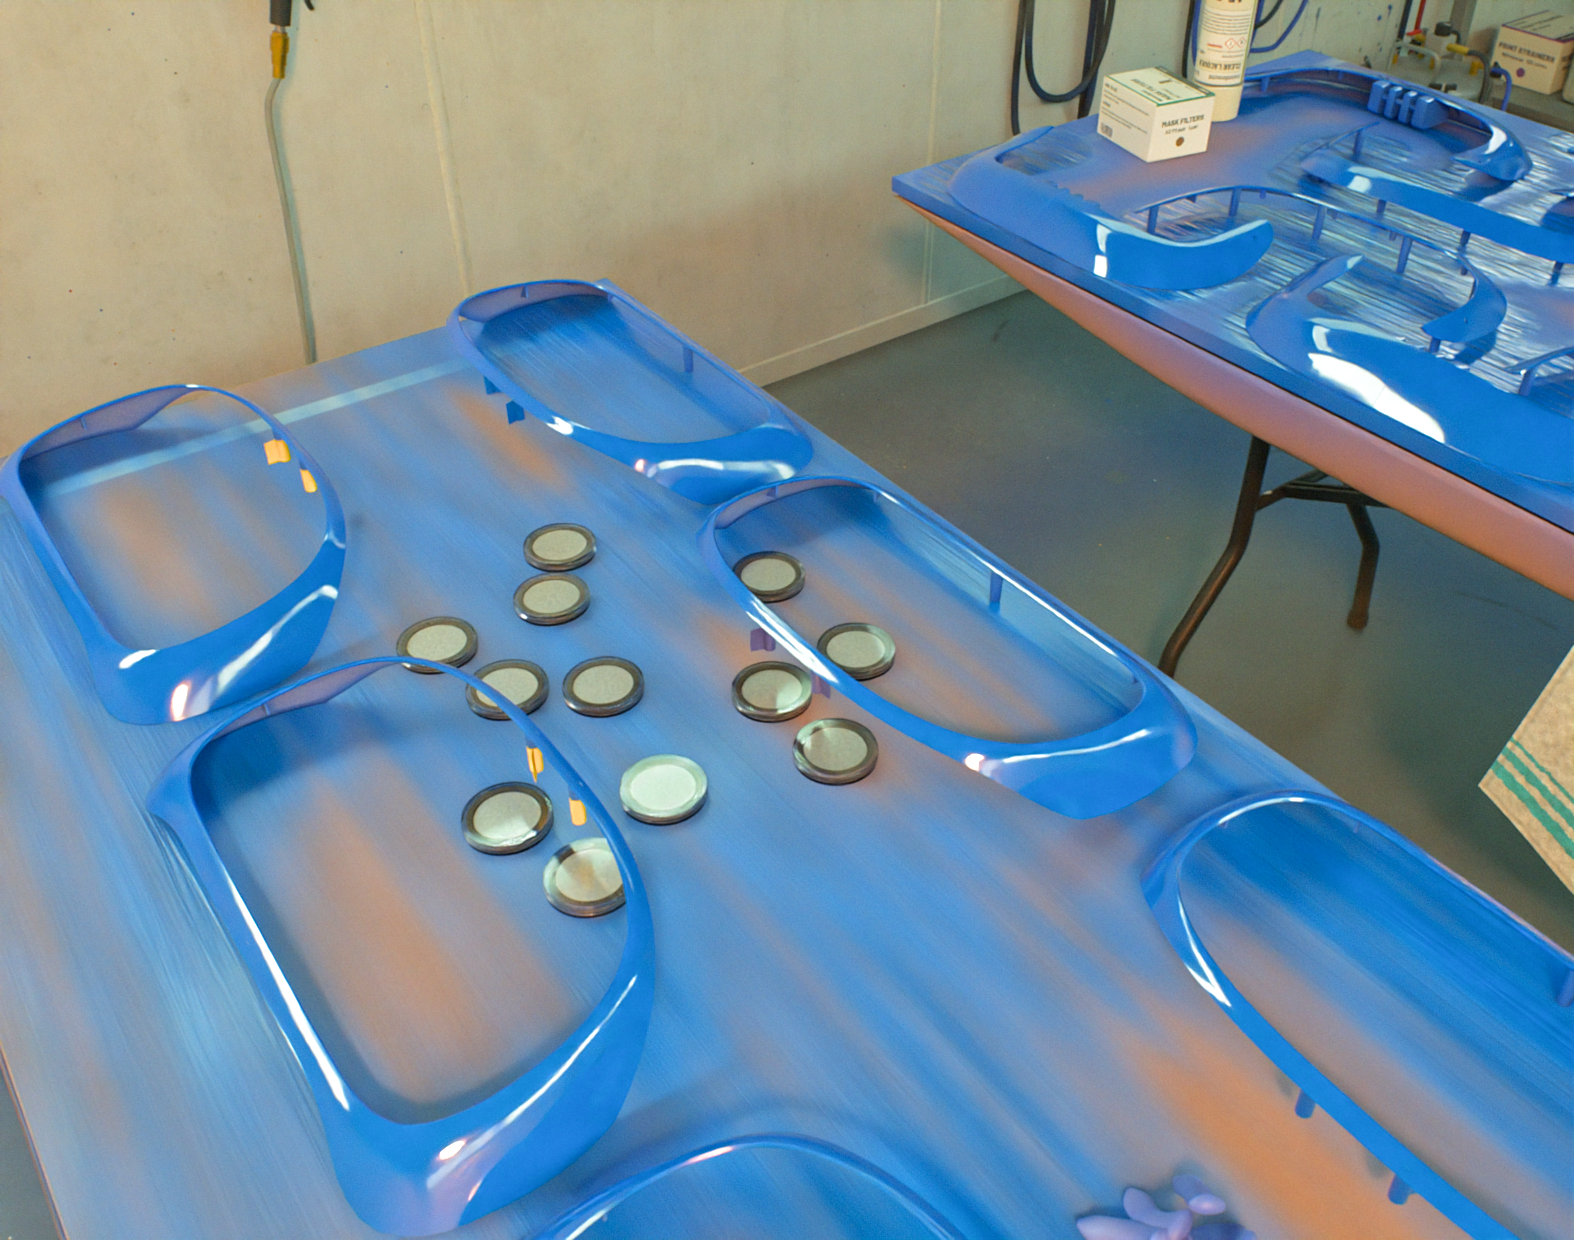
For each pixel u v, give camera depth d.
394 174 2.342
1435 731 2.174
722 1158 0.814
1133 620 2.387
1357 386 1.441
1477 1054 0.860
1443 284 1.634
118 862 0.993
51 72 1.993
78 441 1.414
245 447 1.403
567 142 2.489
